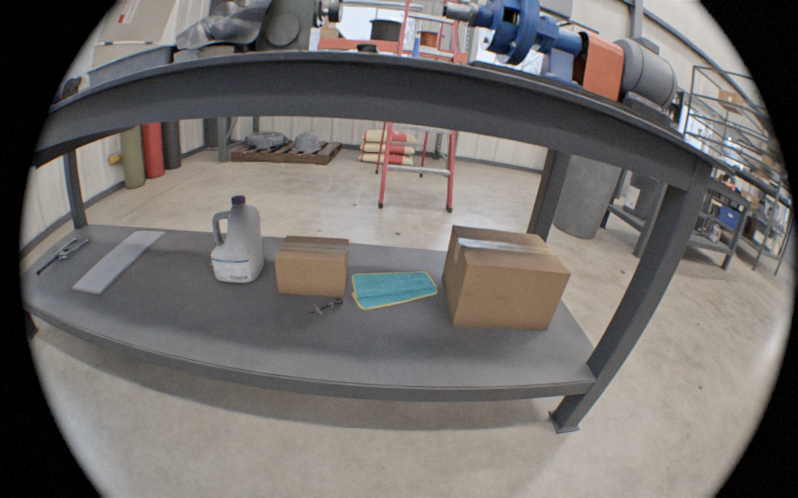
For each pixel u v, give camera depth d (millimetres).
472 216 2422
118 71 338
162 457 558
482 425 845
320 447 724
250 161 3299
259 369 634
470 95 385
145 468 505
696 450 668
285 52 310
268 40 427
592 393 739
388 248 1223
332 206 2251
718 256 2762
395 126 2186
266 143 3272
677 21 3246
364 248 1200
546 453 757
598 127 406
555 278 794
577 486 650
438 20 2023
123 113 342
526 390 695
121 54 538
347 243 957
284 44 429
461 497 639
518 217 2567
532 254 863
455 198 2788
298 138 3374
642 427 812
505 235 960
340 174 3068
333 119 4170
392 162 3652
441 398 685
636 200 2338
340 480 650
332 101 380
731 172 394
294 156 3285
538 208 1142
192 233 1135
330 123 4212
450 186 2366
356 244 1221
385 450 746
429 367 716
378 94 380
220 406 762
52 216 1343
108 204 1898
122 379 715
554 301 832
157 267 891
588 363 755
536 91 352
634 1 3153
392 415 851
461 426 838
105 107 327
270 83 360
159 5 563
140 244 982
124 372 741
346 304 887
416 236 1959
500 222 2391
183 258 966
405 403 895
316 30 455
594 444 774
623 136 411
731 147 2923
